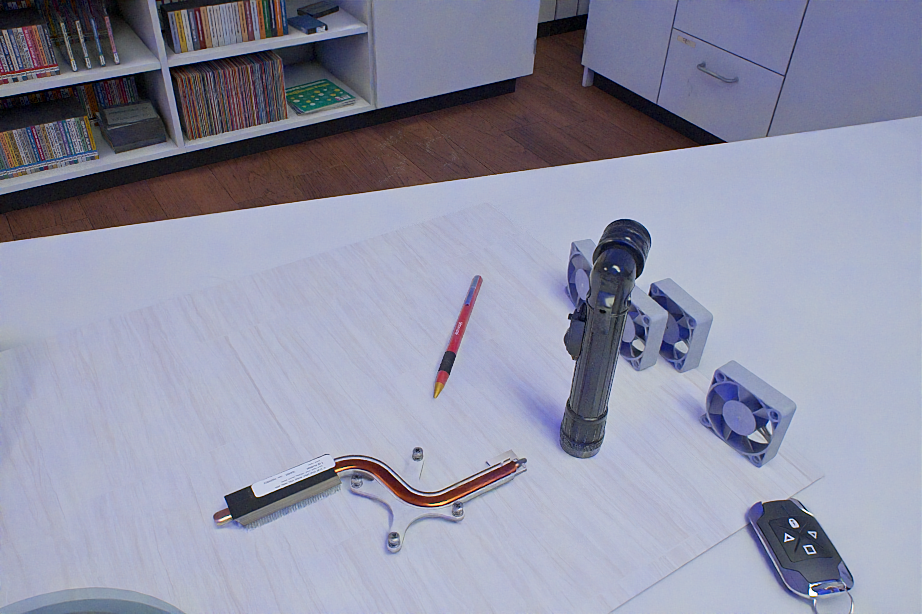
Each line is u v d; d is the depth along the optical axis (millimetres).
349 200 730
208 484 469
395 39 2339
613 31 2619
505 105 2708
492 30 2512
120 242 664
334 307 604
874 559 447
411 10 2315
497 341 580
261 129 2284
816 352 586
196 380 537
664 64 2479
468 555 438
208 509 455
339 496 466
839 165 821
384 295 618
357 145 2438
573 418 478
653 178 785
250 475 476
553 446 503
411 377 547
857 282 658
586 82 2848
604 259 413
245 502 450
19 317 584
